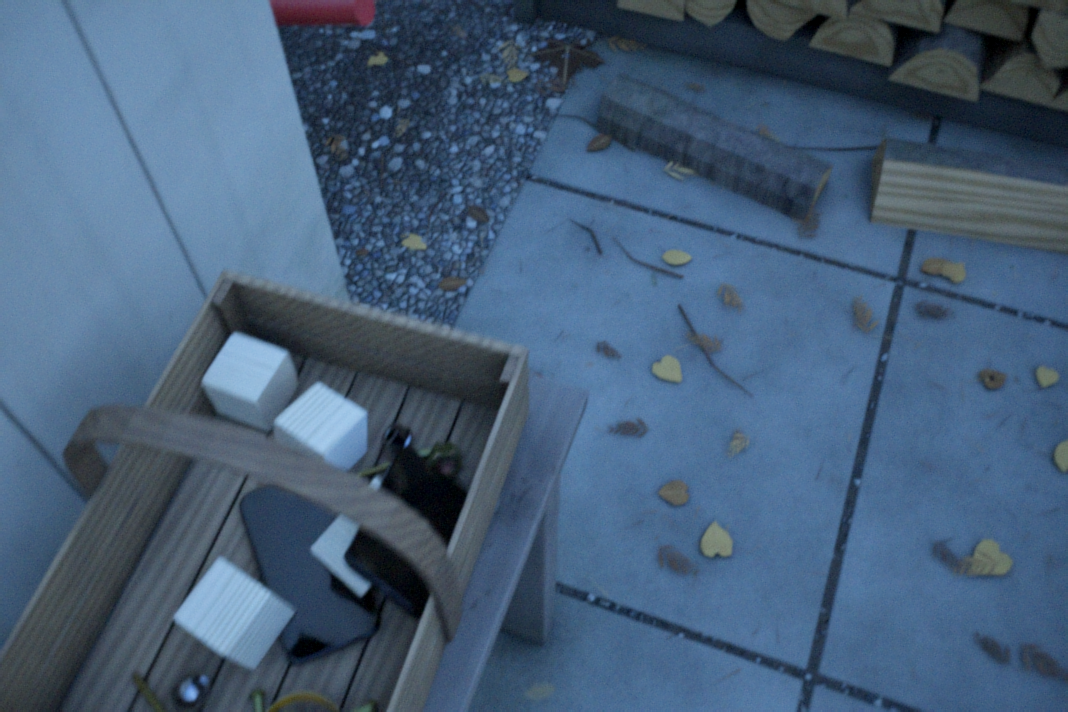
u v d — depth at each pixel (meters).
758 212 1.594
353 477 0.590
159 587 0.769
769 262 1.544
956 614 1.261
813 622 1.257
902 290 1.518
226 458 0.574
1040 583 1.281
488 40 1.798
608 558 1.301
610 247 1.561
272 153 1.035
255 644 0.718
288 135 1.056
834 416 1.406
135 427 0.593
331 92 1.734
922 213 1.560
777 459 1.372
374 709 0.698
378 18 1.830
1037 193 1.516
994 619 1.257
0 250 0.711
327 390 0.801
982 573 1.282
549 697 1.210
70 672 0.731
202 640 0.748
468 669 0.752
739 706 1.204
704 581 1.285
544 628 1.181
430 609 0.663
